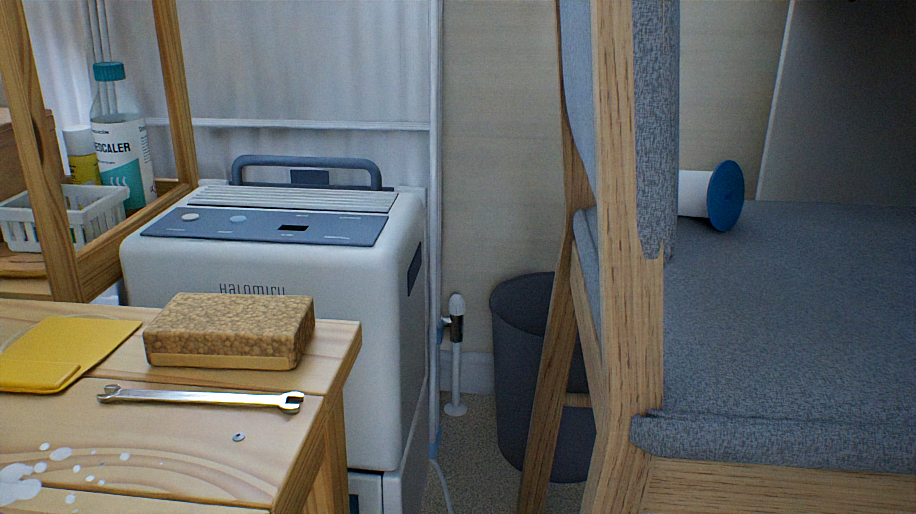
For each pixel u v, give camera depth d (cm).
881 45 93.4
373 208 80.1
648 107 38.7
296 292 72.0
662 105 38.7
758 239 70.5
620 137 39.6
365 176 110.1
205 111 109.5
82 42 108.6
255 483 36.2
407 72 103.0
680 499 49.4
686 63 104.6
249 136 110.0
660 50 37.6
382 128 98.4
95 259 74.1
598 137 40.9
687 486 48.9
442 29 98.2
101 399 42.6
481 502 104.2
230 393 43.6
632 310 43.5
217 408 42.2
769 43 101.9
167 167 114.6
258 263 71.4
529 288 116.6
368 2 99.7
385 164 108.9
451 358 128.2
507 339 101.9
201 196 84.2
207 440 39.4
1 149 82.0
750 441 44.6
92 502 35.0
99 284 75.0
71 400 43.1
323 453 49.8
